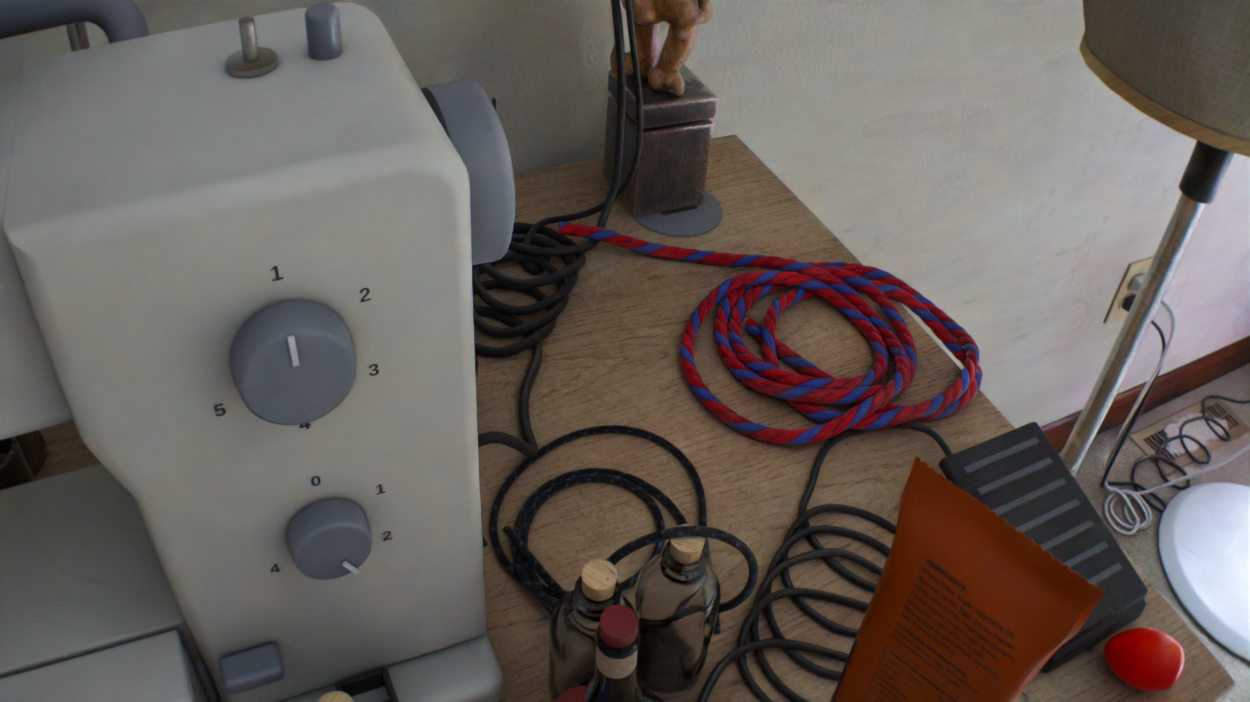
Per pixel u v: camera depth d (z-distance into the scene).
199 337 0.286
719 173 0.834
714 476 0.585
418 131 0.292
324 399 0.305
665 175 0.756
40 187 0.258
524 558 0.523
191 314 0.280
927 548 0.331
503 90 0.778
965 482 0.532
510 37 0.752
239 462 0.323
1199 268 1.555
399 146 0.286
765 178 0.834
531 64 0.775
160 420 0.298
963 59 0.988
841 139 0.982
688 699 0.476
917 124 1.018
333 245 0.289
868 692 0.383
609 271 0.722
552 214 0.769
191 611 0.358
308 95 0.304
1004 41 0.999
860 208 1.060
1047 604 0.307
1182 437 1.727
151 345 0.280
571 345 0.660
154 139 0.280
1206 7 0.607
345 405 0.330
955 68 0.991
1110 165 1.235
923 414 0.613
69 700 0.342
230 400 0.306
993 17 0.970
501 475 0.572
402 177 0.286
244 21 0.304
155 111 0.292
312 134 0.286
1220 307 1.701
